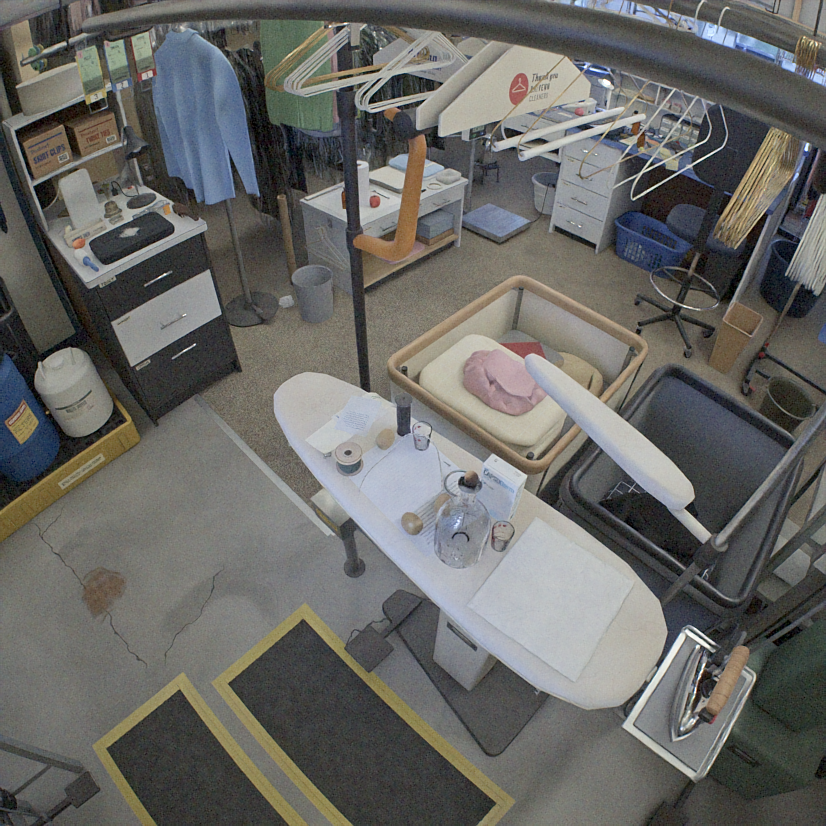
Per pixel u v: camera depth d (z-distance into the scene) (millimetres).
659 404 1854
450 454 1225
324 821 1395
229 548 2046
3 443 1839
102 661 1688
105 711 1564
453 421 1545
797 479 1422
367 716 1633
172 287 2120
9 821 1042
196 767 1473
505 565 1032
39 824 1144
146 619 1819
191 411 2538
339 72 888
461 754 1555
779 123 157
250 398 2602
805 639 1158
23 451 1934
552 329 2076
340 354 2826
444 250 3572
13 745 1080
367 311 3084
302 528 2121
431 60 1072
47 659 1660
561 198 3560
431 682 1721
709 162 2074
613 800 1429
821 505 1336
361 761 1529
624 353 1878
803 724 1118
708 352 2934
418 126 631
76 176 1973
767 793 1213
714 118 1923
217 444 2401
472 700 1634
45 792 1318
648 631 939
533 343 2067
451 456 1221
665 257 3313
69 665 1659
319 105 2239
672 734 802
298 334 2938
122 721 1548
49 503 2108
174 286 2126
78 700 1575
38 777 1232
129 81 1499
